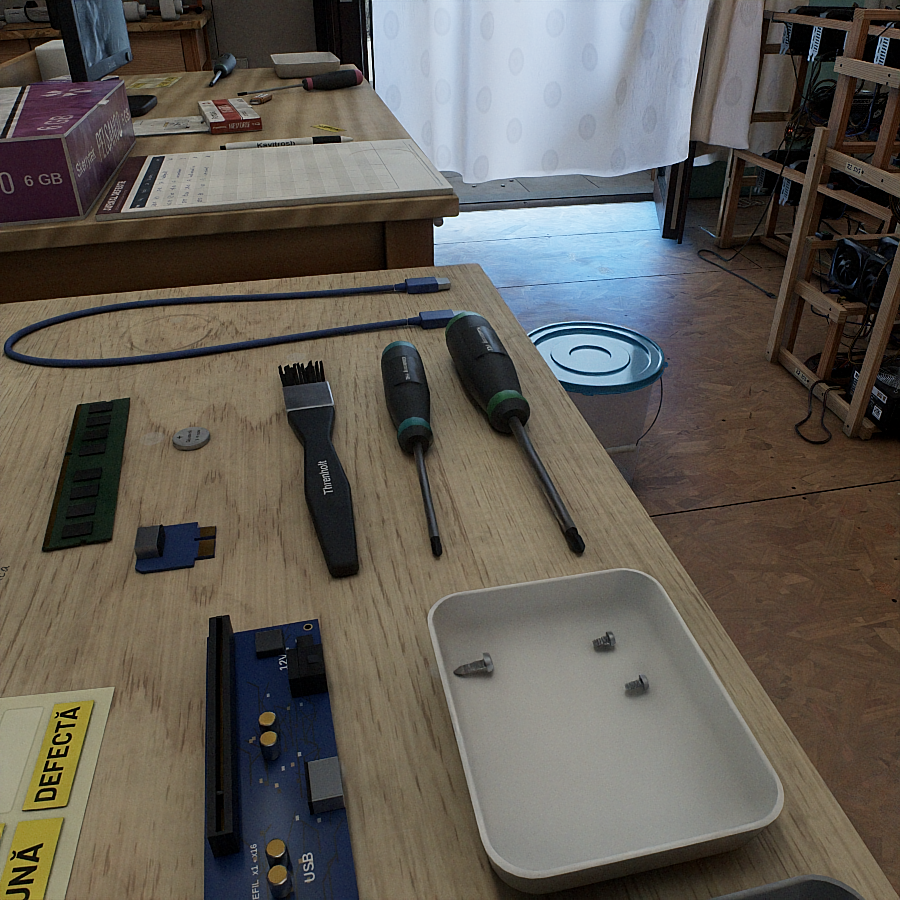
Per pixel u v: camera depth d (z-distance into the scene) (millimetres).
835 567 1388
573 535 342
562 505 356
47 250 646
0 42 2139
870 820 980
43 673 284
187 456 405
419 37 2594
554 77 2743
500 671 282
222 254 680
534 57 2719
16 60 1110
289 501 372
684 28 2348
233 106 970
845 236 1922
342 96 1120
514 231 2994
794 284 1945
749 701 273
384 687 280
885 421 1699
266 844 225
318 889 214
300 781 243
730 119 2453
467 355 447
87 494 372
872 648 1226
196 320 551
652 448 1719
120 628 303
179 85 1244
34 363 494
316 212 650
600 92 2691
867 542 1445
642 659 287
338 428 428
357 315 555
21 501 373
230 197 651
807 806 238
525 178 3667
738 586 1351
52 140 589
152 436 422
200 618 308
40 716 267
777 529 1480
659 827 231
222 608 313
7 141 582
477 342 449
